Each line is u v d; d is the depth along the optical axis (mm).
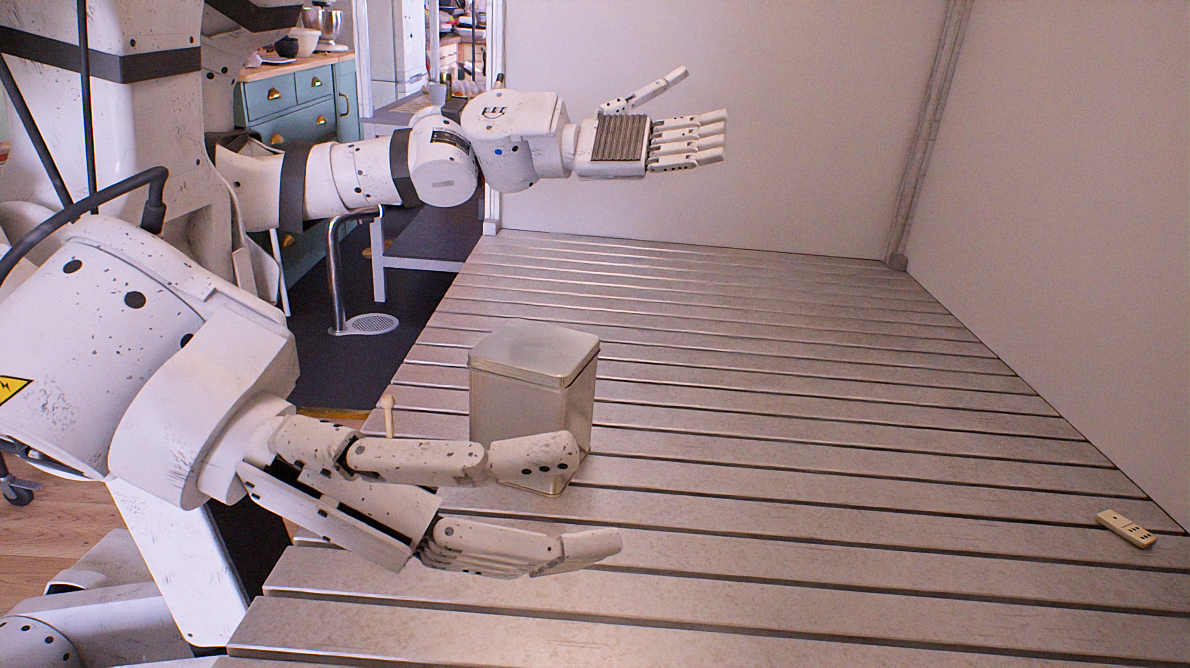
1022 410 924
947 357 1058
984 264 1136
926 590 612
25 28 534
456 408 818
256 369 313
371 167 817
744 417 851
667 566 612
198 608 789
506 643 525
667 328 1074
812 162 1399
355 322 2828
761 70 1329
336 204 829
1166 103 788
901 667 534
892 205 1431
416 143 829
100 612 978
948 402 928
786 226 1456
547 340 690
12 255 299
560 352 669
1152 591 631
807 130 1373
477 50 5803
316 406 2246
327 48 3533
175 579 773
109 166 575
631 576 597
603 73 1339
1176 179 765
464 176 830
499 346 670
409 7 3992
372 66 3980
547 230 1475
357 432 268
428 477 252
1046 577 637
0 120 1767
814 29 1296
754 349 1030
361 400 2300
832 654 540
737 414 856
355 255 3534
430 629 531
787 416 869
